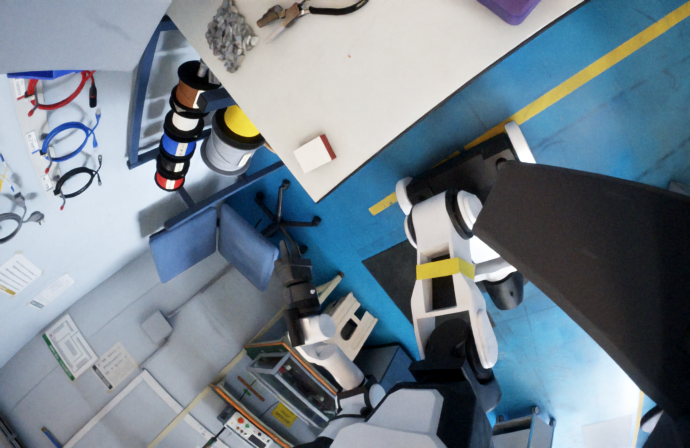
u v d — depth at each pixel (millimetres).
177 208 1532
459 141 1068
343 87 302
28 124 297
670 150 520
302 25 280
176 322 1636
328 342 1629
